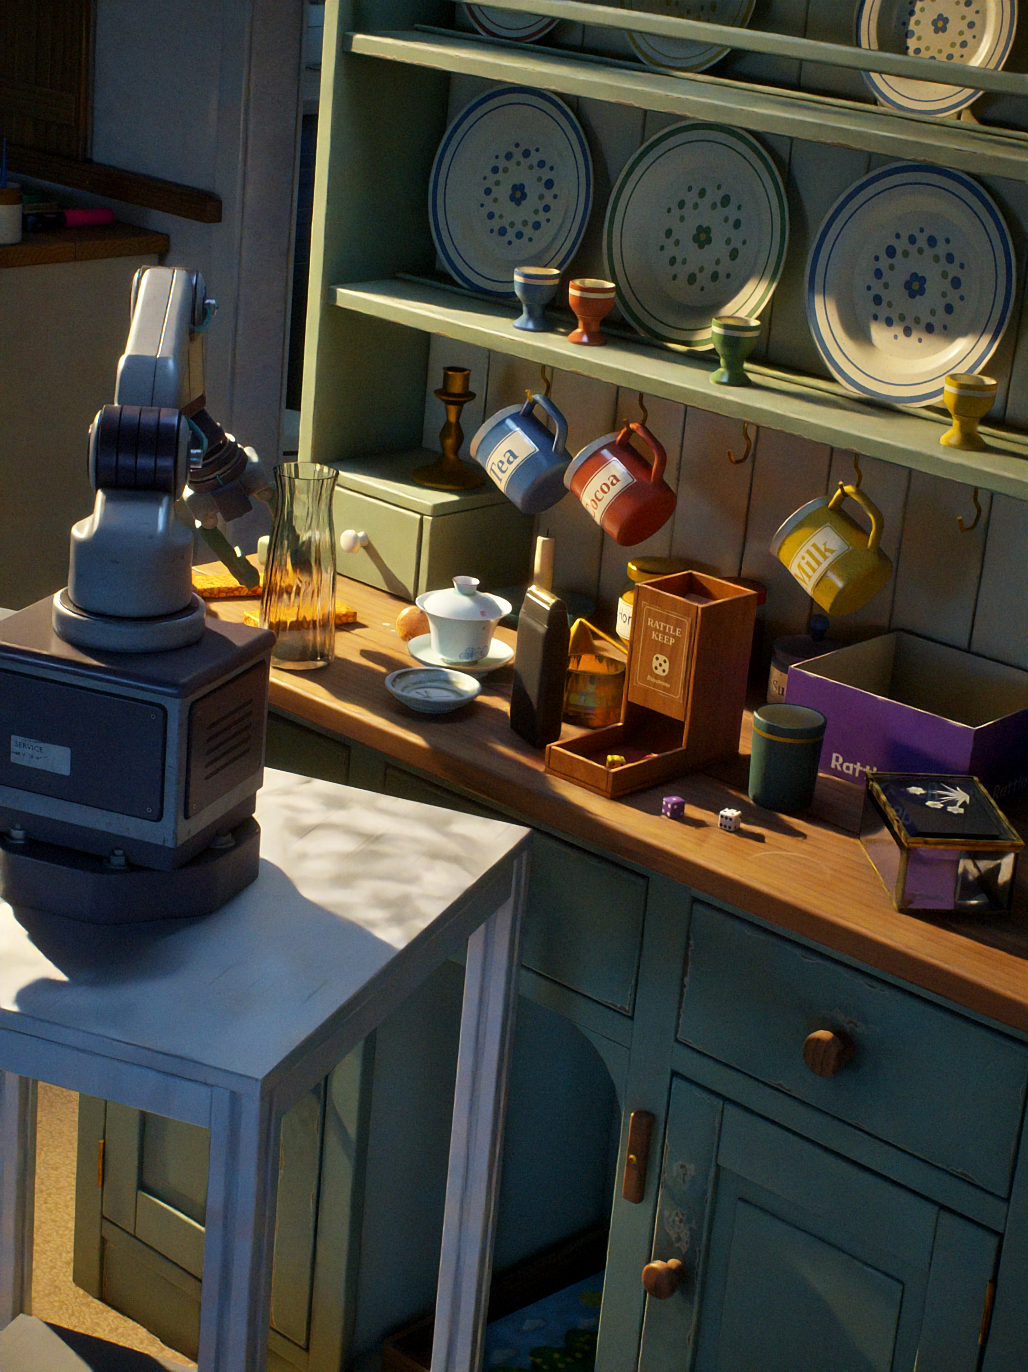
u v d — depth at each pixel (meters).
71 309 4.699
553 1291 2.967
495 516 2.920
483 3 2.655
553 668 2.464
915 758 2.419
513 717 2.523
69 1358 2.545
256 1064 1.887
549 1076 2.939
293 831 2.299
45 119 4.937
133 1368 2.538
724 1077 2.321
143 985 1.991
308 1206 2.766
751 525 2.755
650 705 2.469
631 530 2.635
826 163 2.604
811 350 2.659
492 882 2.276
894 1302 2.236
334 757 2.603
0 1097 2.626
